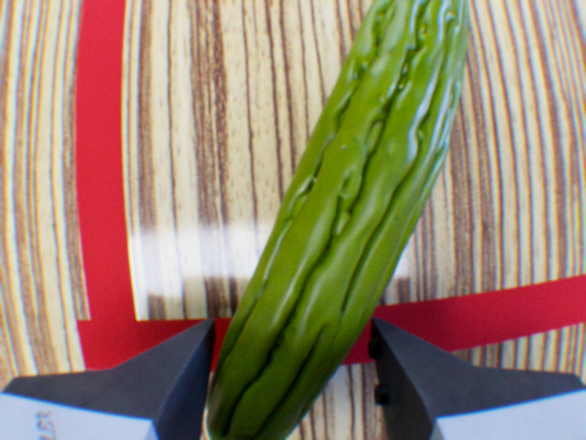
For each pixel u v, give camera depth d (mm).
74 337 138
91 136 135
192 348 98
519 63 128
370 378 134
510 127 129
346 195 94
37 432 54
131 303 136
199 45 133
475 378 75
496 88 129
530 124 129
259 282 106
